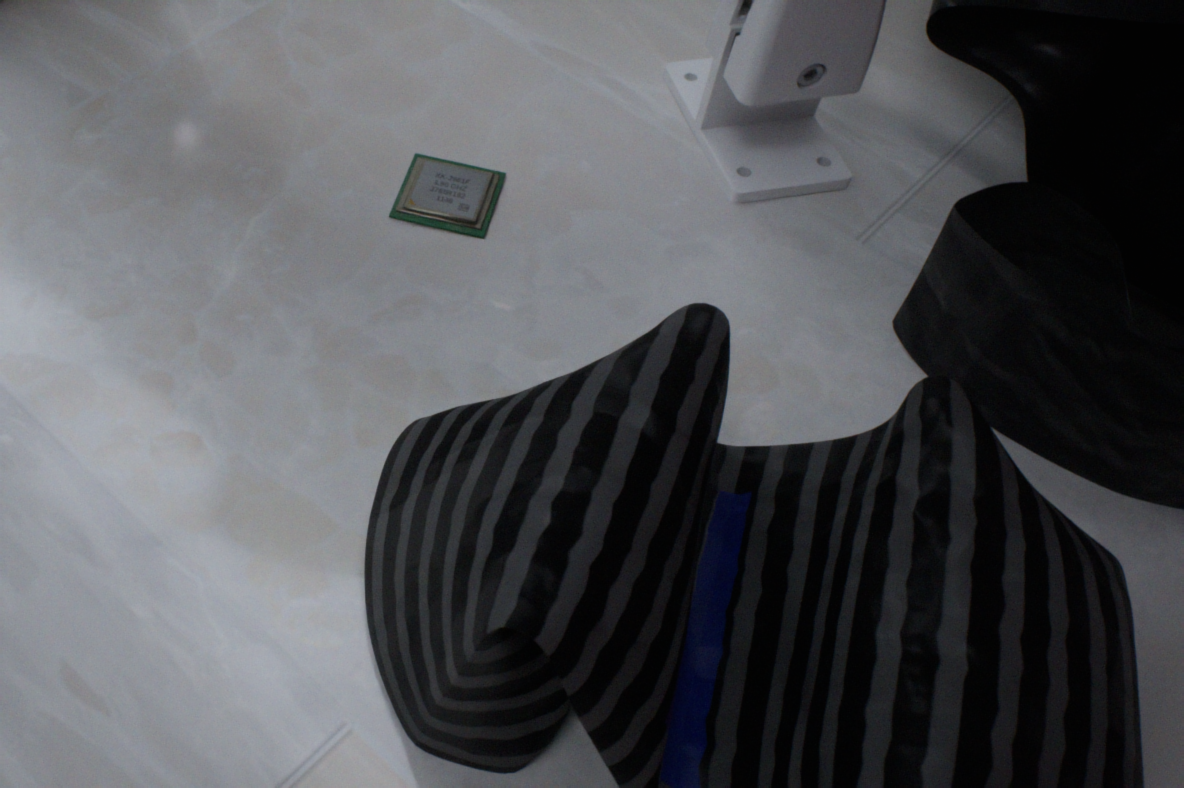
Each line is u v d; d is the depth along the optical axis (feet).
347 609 1.192
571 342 1.409
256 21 1.775
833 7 1.408
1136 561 1.243
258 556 1.227
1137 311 1.456
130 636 1.170
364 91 1.682
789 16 1.404
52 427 1.320
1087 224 1.294
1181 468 1.227
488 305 1.442
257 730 1.115
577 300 1.449
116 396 1.348
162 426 1.324
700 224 1.533
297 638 1.172
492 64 1.724
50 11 1.781
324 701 1.133
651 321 1.431
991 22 1.445
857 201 1.564
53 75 1.690
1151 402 1.193
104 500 1.264
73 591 1.199
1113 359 1.193
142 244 1.493
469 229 1.513
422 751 1.105
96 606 1.189
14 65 1.702
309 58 1.724
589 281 1.469
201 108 1.653
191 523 1.249
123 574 1.211
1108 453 1.261
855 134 1.646
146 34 1.751
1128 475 1.265
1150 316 1.451
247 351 1.391
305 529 1.247
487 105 1.668
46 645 1.163
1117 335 1.178
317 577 1.213
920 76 1.726
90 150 1.596
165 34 1.752
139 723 1.117
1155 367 1.169
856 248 1.512
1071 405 1.254
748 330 1.425
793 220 1.541
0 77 1.685
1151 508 1.283
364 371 1.376
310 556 1.228
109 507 1.259
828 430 1.338
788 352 1.406
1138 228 1.422
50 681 1.140
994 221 1.355
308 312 1.430
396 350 1.396
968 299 1.296
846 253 1.506
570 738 1.116
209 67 1.708
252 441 1.314
